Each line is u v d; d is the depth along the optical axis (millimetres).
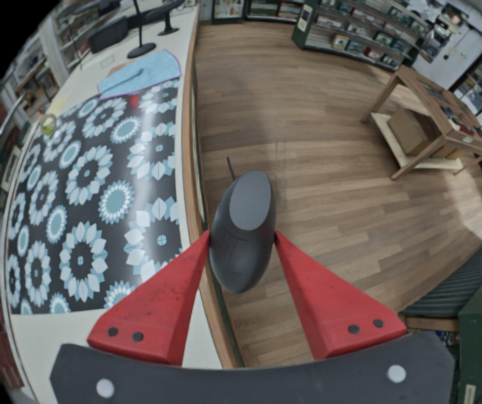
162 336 52
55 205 228
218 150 1370
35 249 187
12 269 136
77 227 237
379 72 2489
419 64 3196
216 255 136
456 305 869
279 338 1109
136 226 270
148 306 63
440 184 1889
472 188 2177
